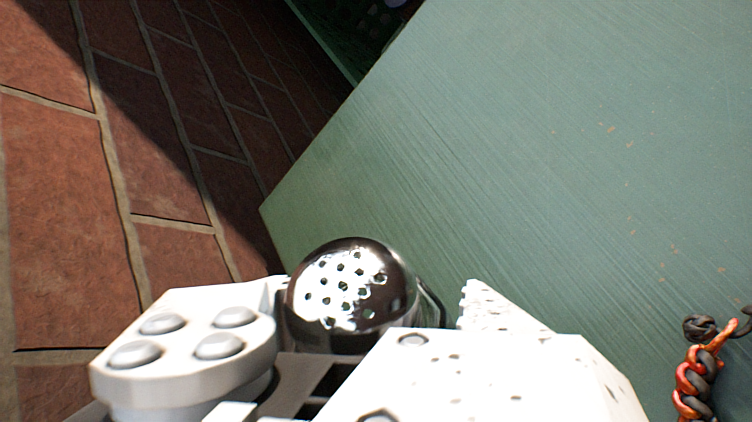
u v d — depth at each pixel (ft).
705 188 0.697
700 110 0.719
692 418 0.618
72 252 0.995
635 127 0.770
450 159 0.976
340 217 1.140
